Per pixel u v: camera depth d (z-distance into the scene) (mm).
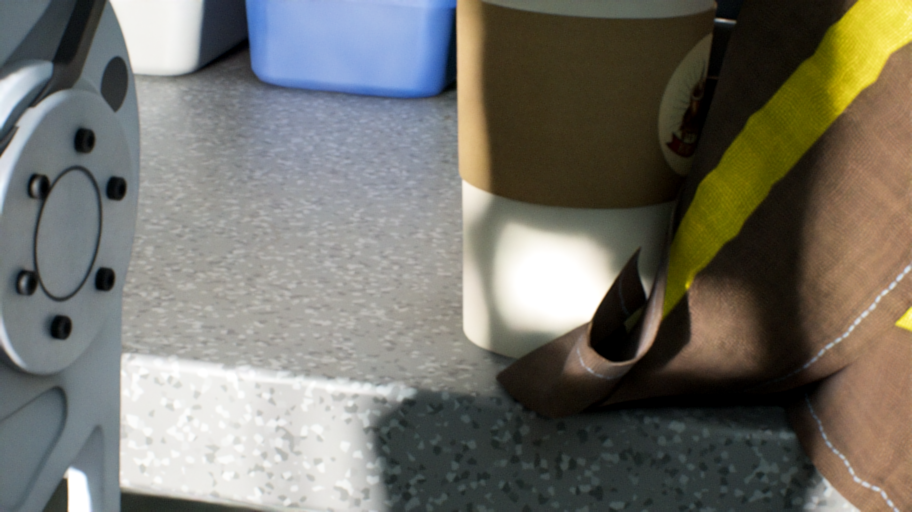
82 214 352
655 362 636
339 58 1003
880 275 626
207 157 898
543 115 666
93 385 370
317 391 670
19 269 337
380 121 967
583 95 662
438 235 813
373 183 874
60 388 361
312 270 767
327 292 745
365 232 812
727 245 627
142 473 687
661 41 662
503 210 682
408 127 960
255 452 679
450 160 912
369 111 983
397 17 992
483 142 680
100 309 362
